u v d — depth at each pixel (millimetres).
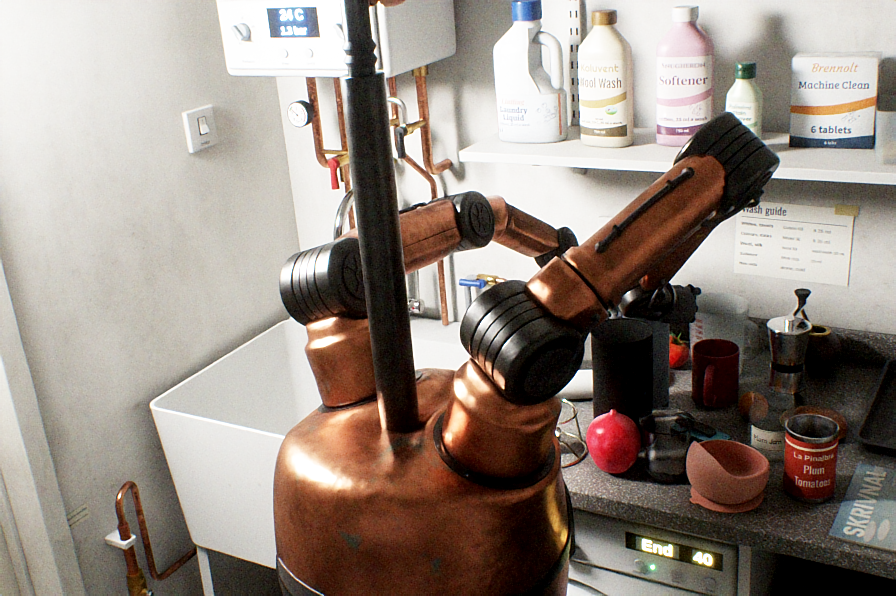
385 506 1174
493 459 1193
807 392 1818
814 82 1676
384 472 1203
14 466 1882
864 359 1903
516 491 1209
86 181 1921
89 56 1894
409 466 1213
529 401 1156
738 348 1785
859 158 1632
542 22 1996
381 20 1842
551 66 1868
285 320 2451
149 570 2166
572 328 1131
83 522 2011
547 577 1291
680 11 1717
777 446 1596
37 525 1917
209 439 2017
